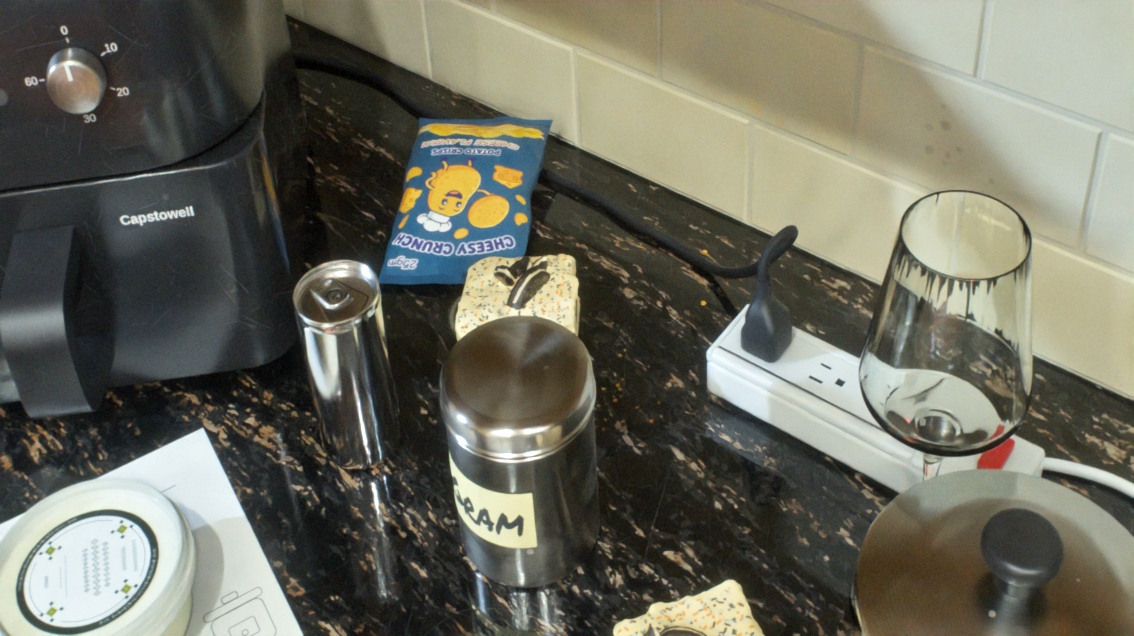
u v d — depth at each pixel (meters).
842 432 0.830
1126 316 0.842
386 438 0.860
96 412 0.922
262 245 0.858
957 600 0.581
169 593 0.751
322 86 1.180
